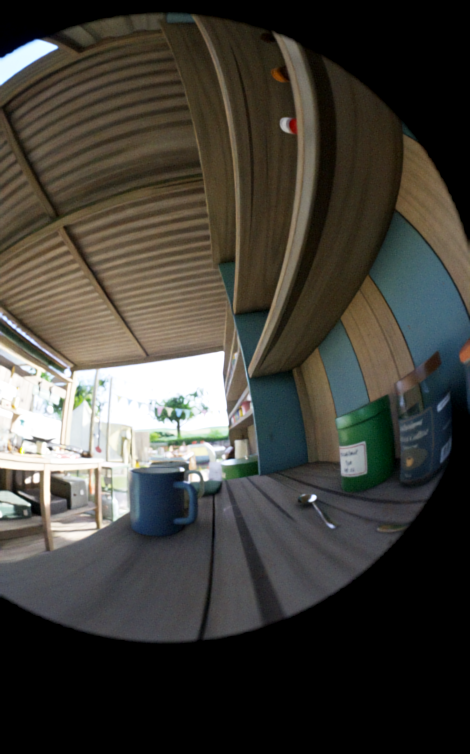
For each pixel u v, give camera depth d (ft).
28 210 2.596
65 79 0.752
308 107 0.179
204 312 5.582
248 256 1.664
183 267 4.211
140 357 7.652
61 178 2.266
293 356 1.537
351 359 0.930
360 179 0.302
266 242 1.516
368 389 0.723
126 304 5.093
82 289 4.460
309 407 1.534
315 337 1.259
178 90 1.258
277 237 1.457
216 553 0.319
